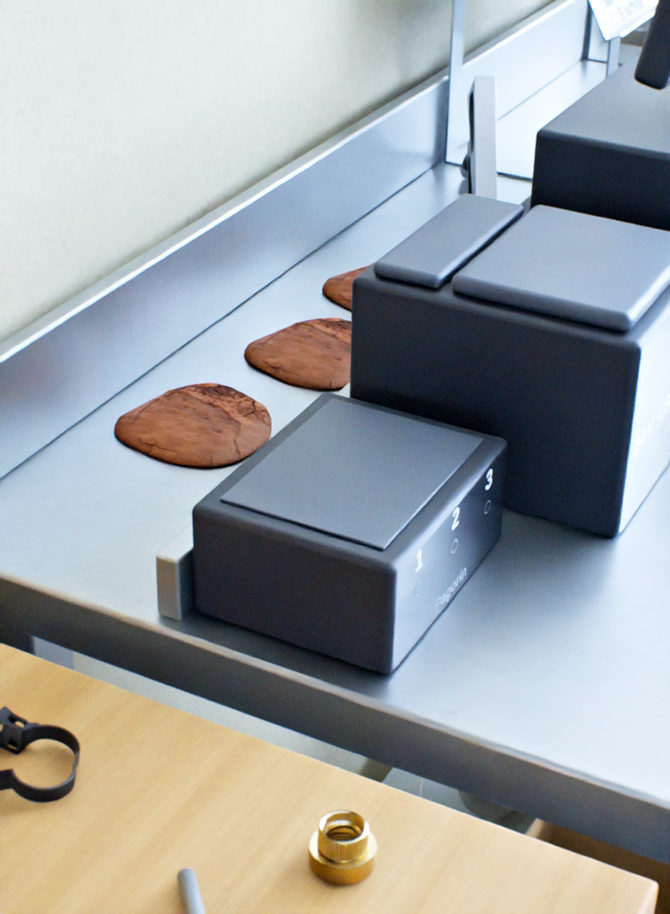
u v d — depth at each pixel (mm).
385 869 721
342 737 843
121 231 1114
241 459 1024
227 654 857
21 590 911
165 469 1014
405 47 1453
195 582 873
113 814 747
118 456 1027
